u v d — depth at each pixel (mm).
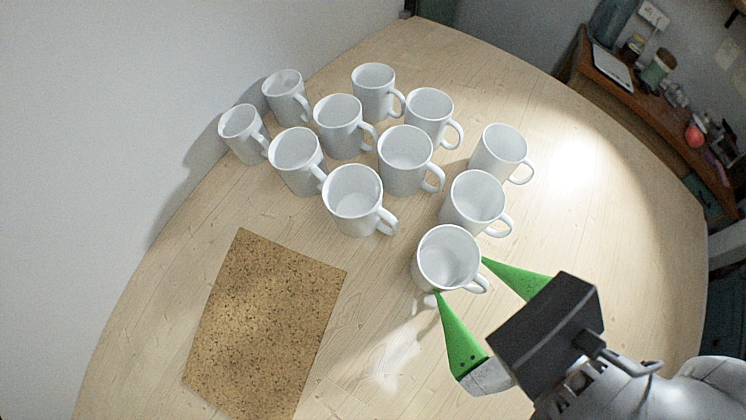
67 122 146
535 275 230
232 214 415
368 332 343
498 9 979
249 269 371
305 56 510
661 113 535
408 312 357
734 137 404
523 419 275
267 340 326
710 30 304
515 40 1067
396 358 327
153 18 193
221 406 268
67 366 172
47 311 145
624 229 414
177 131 338
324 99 407
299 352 322
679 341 288
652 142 601
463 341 216
